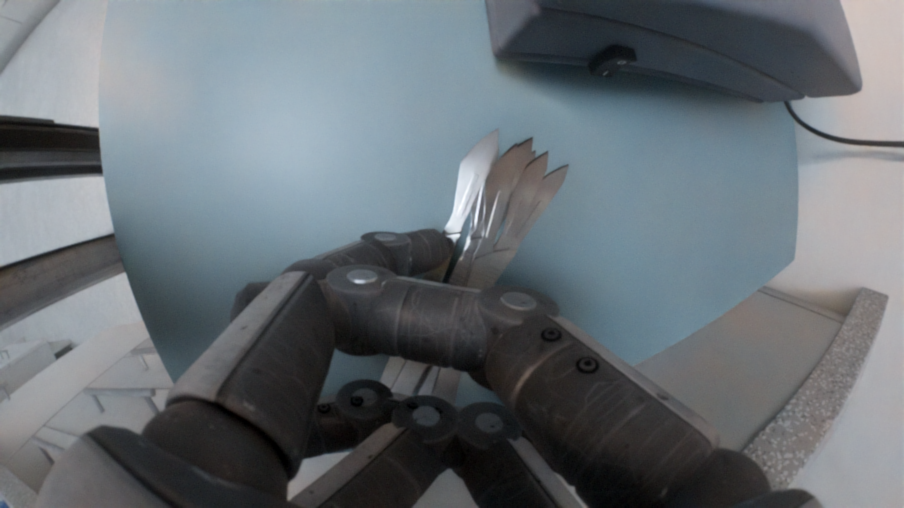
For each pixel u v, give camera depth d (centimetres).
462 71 13.7
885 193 9.6
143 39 9.9
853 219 14.1
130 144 11.0
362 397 7.6
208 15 10.7
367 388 8.0
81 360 37.9
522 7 8.6
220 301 13.6
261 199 13.2
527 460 6.0
